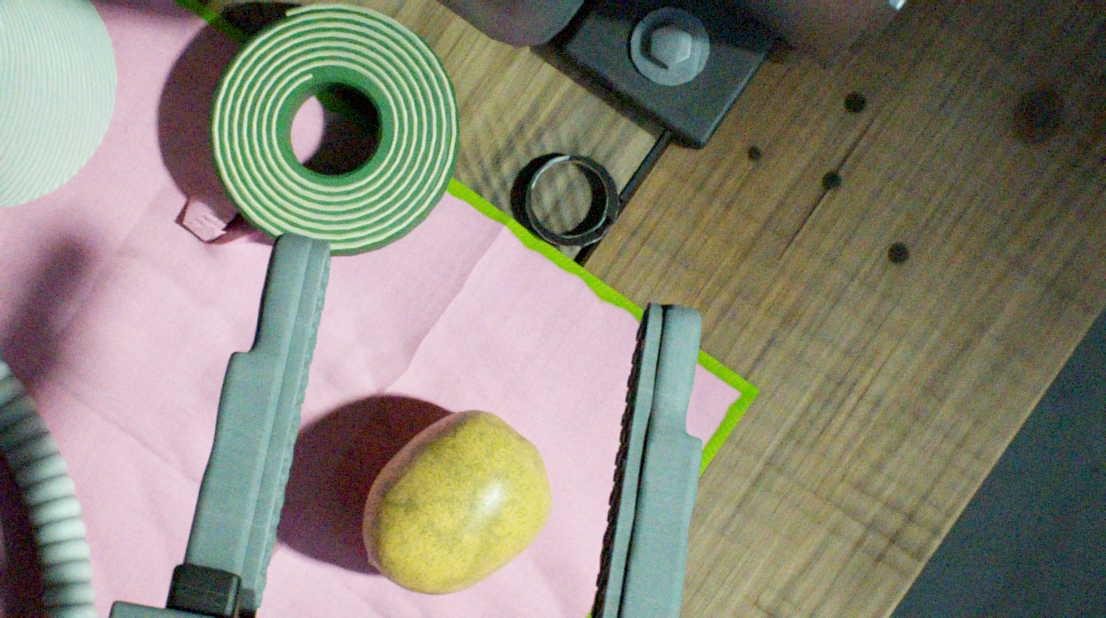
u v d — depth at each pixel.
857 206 0.731
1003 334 0.729
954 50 0.732
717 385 0.728
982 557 1.624
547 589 0.726
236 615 0.511
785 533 0.728
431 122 0.709
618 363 0.728
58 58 0.672
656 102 0.720
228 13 0.733
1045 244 0.730
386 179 0.709
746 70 0.720
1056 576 1.624
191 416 0.727
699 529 0.728
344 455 0.727
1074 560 1.624
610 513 0.536
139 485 0.726
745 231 0.730
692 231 0.730
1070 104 0.732
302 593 0.725
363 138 0.730
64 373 0.727
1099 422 1.627
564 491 0.727
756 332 0.730
